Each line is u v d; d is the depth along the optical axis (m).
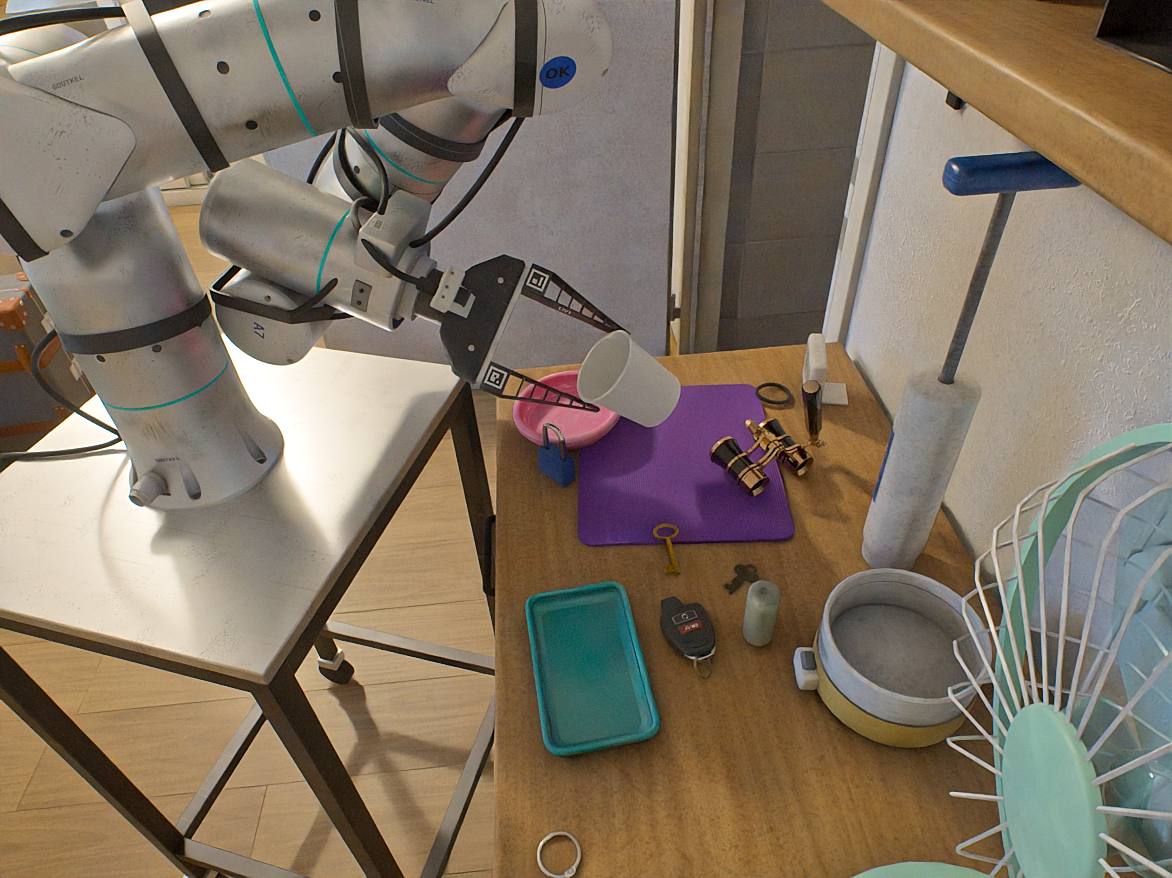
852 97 1.921
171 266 0.672
